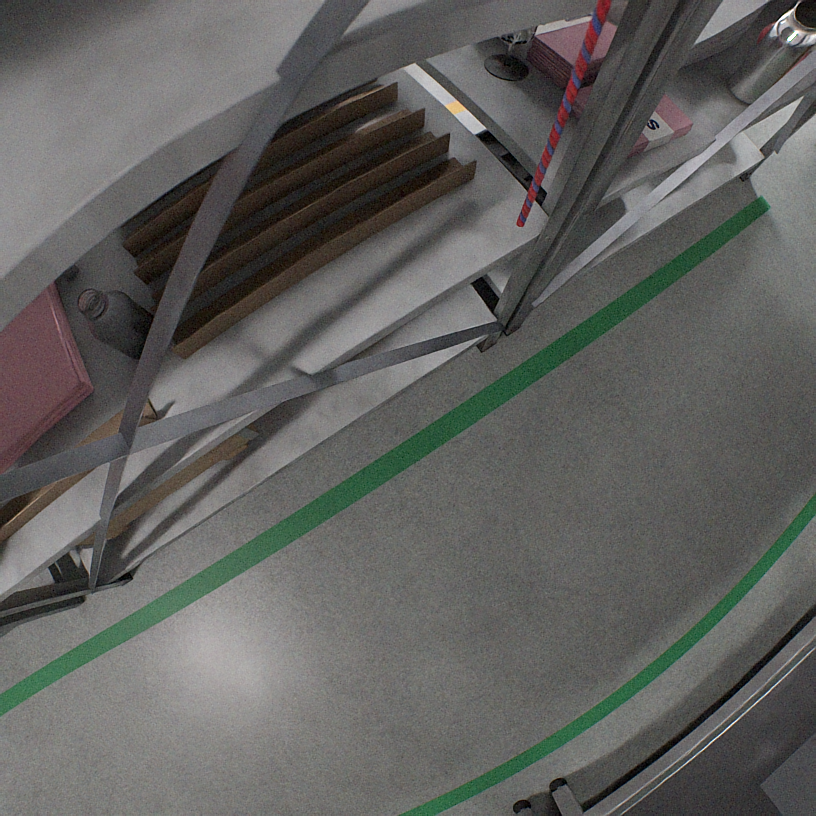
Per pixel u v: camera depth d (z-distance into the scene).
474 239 0.593
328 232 0.592
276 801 0.917
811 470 1.053
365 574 1.025
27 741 0.932
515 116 0.628
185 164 0.191
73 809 0.907
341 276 0.585
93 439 0.549
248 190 0.604
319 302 0.579
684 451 1.066
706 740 0.752
